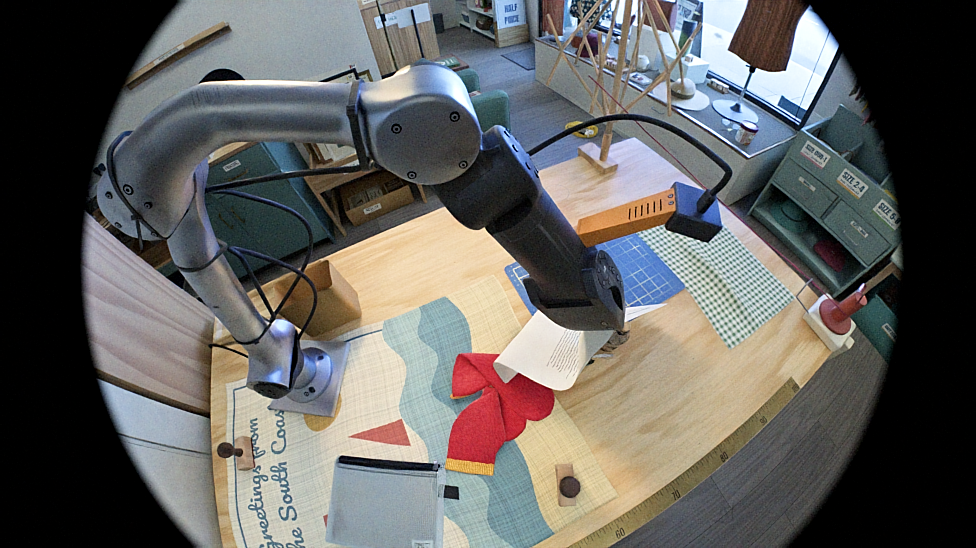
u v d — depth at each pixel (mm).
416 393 501
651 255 610
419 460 438
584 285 294
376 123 167
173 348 502
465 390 485
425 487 404
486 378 492
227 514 384
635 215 259
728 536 864
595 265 296
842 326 426
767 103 1724
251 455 440
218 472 427
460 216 242
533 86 3038
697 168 1824
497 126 228
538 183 239
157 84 1167
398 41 3258
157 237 177
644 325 529
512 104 2831
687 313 532
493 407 457
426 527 379
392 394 503
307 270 535
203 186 212
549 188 762
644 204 259
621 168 784
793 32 1134
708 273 566
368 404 495
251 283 1859
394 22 3072
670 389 459
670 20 1847
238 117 150
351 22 1488
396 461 434
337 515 384
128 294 427
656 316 536
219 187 222
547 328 499
